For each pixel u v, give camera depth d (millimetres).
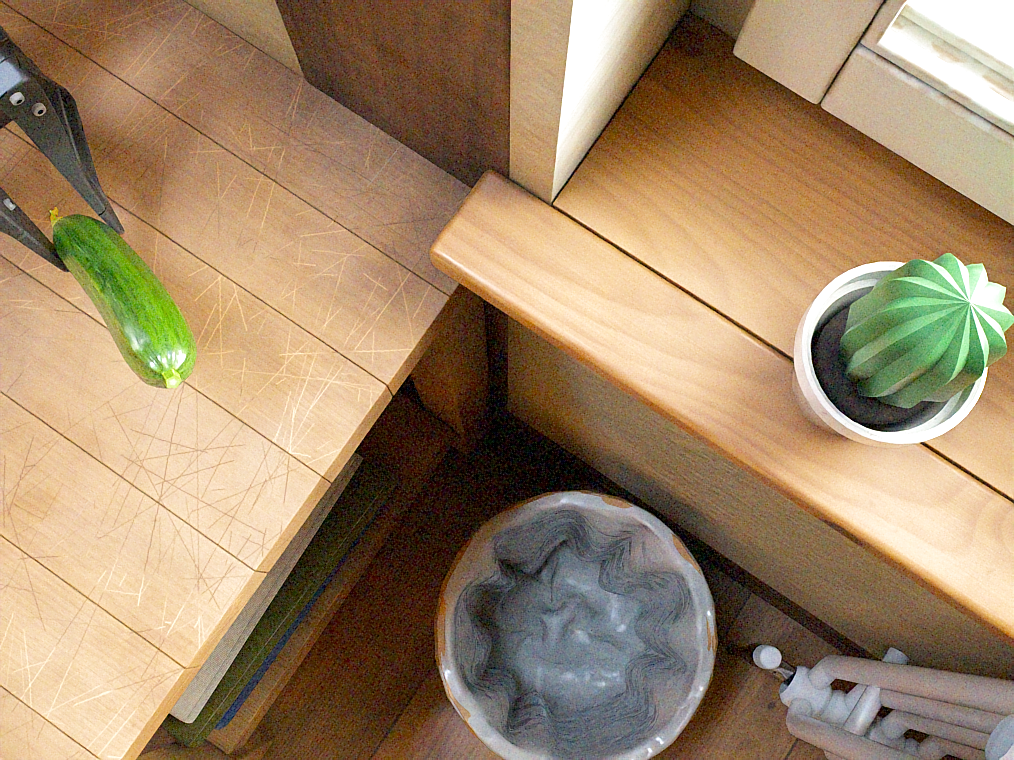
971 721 920
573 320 589
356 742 1384
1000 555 566
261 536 620
